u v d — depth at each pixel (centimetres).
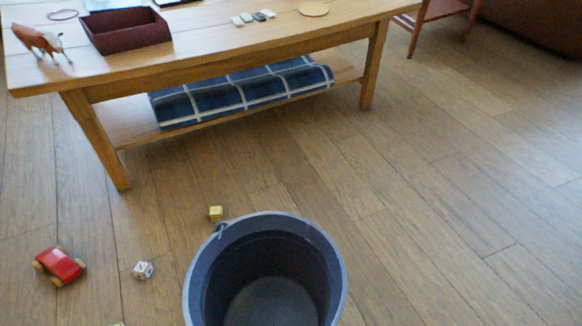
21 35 83.4
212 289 79.7
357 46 186.2
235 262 85.3
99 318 89.1
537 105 149.8
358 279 95.3
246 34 100.6
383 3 115.6
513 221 109.7
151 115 121.0
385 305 90.9
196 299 70.9
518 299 93.4
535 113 146.2
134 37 91.2
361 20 109.6
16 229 106.7
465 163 126.4
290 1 116.7
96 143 101.7
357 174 122.0
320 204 112.6
